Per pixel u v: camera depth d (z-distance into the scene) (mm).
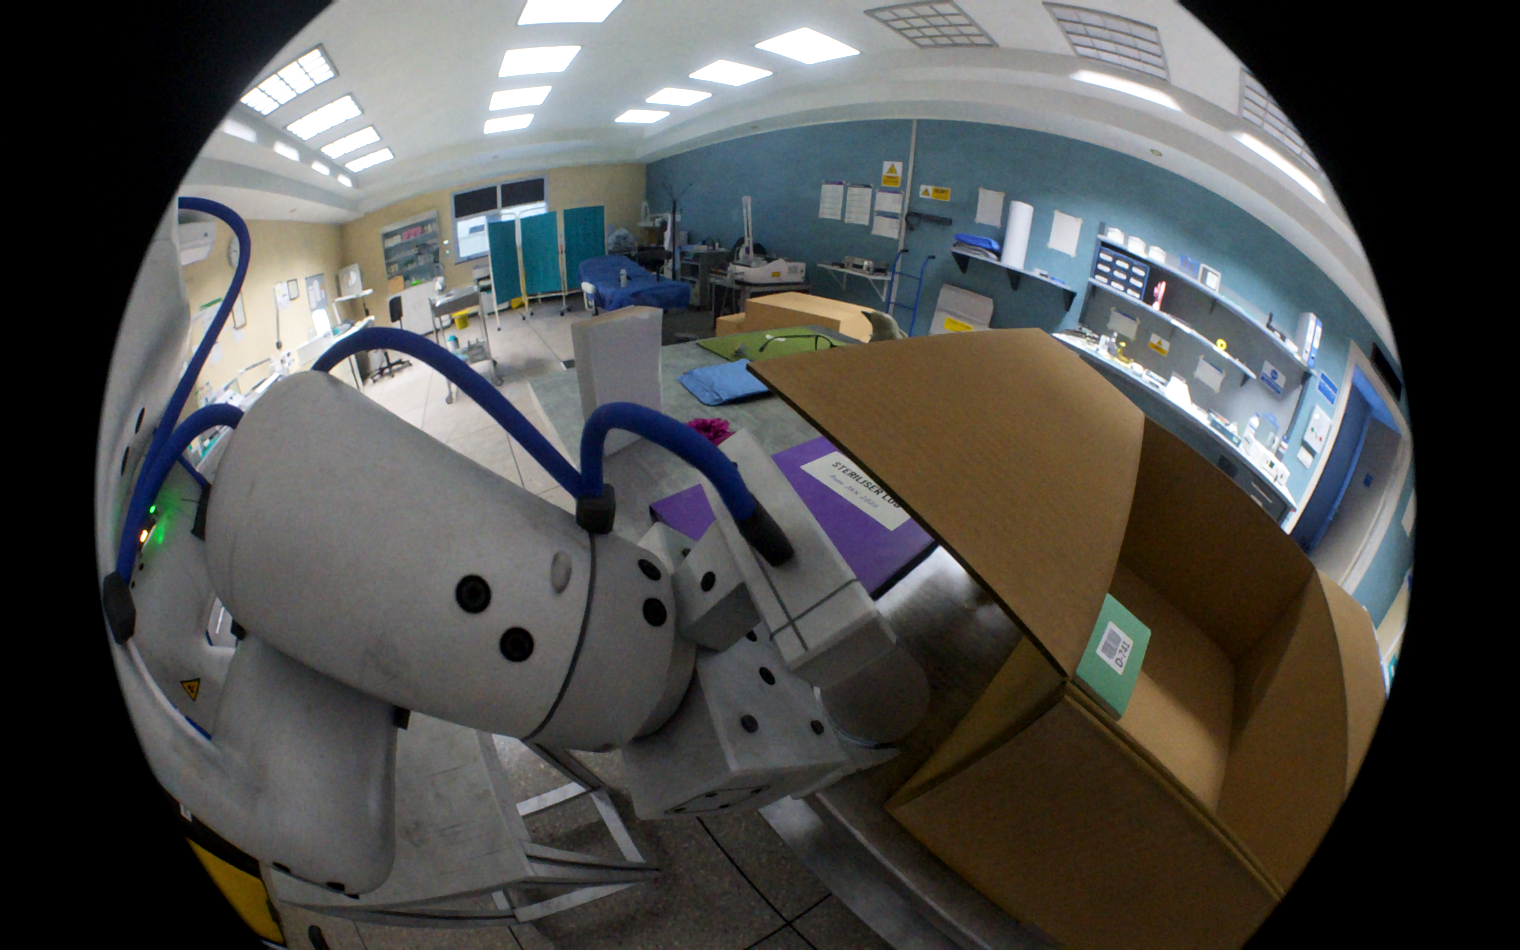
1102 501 161
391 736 84
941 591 367
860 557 375
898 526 412
